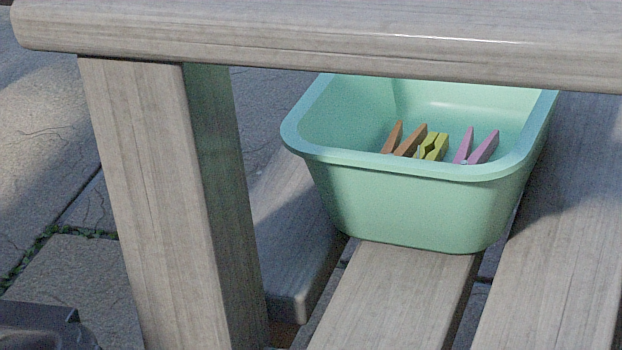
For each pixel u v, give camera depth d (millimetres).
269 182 742
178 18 499
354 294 646
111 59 529
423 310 630
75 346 612
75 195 1542
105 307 1347
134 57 517
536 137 627
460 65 468
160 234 579
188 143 542
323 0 495
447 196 629
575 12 466
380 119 756
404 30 471
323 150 635
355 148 724
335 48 481
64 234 1470
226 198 583
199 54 504
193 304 598
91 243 1449
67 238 1462
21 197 1545
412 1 487
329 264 684
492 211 637
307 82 1721
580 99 788
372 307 636
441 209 637
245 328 625
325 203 675
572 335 604
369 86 742
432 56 470
